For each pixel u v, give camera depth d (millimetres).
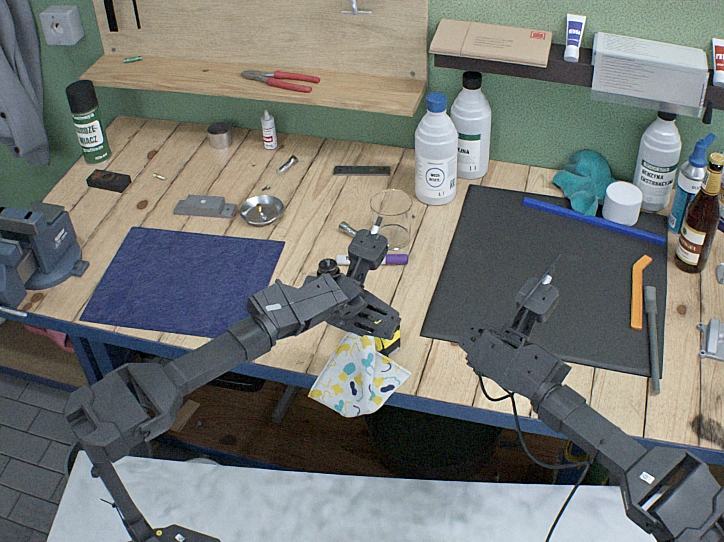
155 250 1593
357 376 1308
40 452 2314
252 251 1575
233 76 1714
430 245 1567
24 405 2447
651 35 1448
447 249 1556
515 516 1282
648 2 1404
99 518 1313
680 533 775
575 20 1466
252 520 1304
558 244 1544
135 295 1503
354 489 1340
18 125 1893
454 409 1295
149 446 2042
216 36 1729
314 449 2124
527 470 1985
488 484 1331
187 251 1586
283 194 1707
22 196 2331
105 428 899
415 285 1489
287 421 2195
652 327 1357
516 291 1457
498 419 1280
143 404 2437
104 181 1748
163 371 967
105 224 1670
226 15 1684
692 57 1402
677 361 1320
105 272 1554
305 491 1342
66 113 2044
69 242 1583
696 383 1283
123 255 1588
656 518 786
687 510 792
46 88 2003
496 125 1701
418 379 1330
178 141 1881
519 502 1301
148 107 1950
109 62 1812
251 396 2264
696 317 1390
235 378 2239
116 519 1311
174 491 1351
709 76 1427
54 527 1300
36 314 1486
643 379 1298
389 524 1287
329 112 1808
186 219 1665
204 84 1697
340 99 1616
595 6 1446
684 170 1462
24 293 1470
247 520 1305
